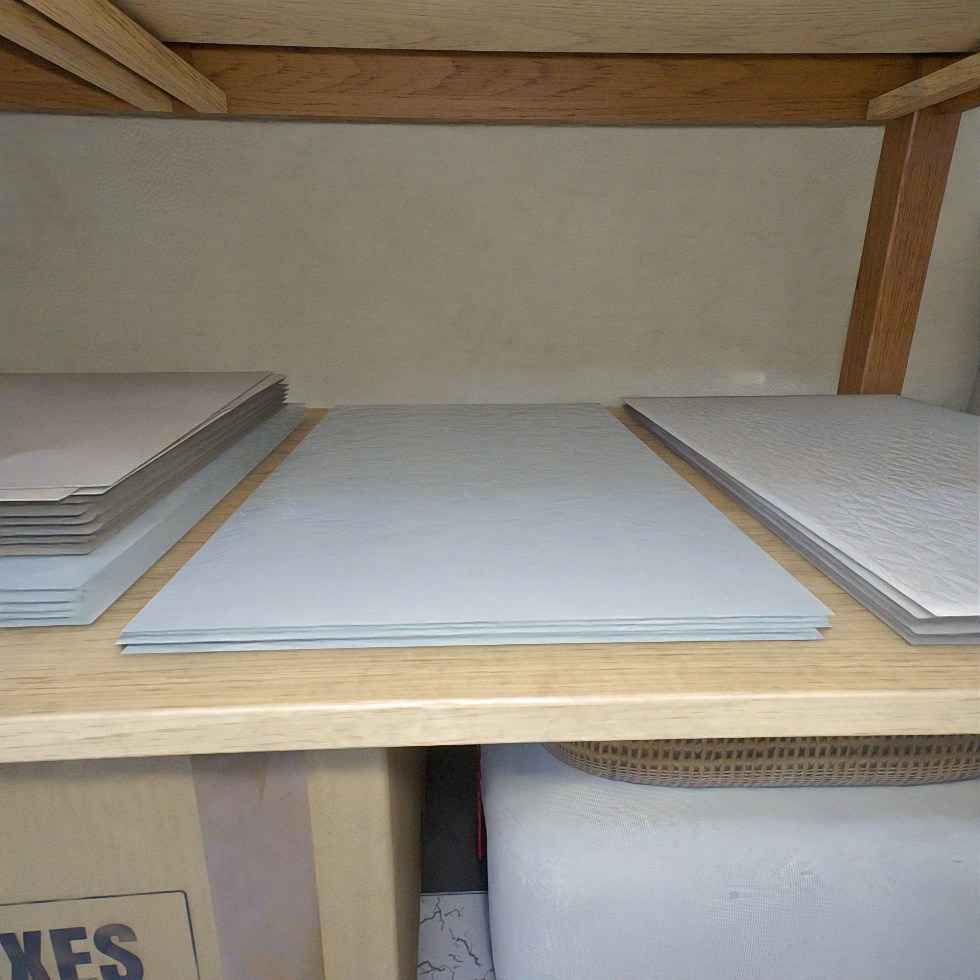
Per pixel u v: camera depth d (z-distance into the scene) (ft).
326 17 1.416
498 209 2.342
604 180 2.328
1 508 0.870
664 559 0.926
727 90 1.996
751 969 1.208
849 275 2.471
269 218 2.317
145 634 0.757
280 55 1.915
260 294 2.395
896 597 0.822
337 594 0.822
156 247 2.331
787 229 2.409
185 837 0.957
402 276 2.397
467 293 2.426
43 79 1.910
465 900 1.745
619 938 1.167
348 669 0.738
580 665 0.747
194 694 0.696
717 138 2.304
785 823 1.218
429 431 1.678
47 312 2.383
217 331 2.429
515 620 0.770
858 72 1.999
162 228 2.313
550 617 0.777
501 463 1.399
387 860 1.002
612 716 0.698
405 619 0.771
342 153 2.264
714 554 0.943
